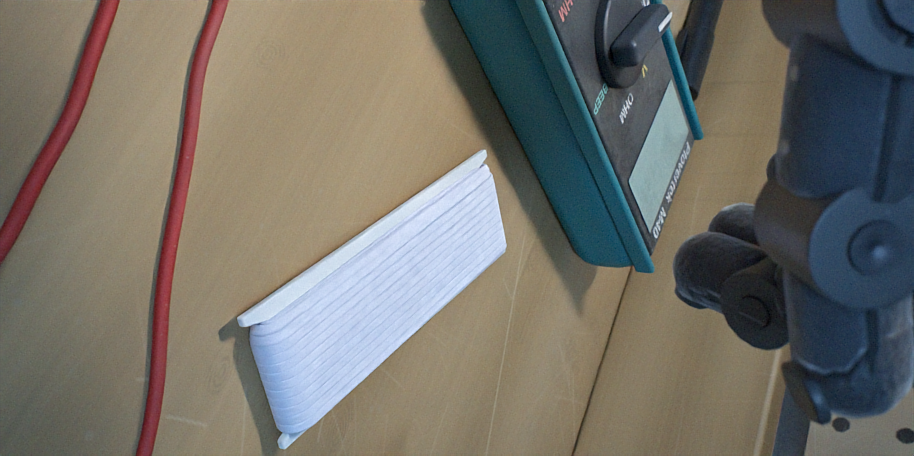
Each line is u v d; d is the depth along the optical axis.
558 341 0.411
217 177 0.240
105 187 0.213
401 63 0.304
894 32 0.111
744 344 0.419
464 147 0.338
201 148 0.236
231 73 0.243
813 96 0.119
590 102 0.338
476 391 0.354
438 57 0.321
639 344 0.444
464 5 0.312
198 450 0.240
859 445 0.381
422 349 0.322
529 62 0.322
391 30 0.298
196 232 0.236
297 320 0.250
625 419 0.424
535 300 0.391
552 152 0.356
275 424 0.263
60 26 0.202
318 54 0.270
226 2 0.236
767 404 0.399
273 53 0.255
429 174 0.320
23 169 0.196
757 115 0.495
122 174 0.217
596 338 0.444
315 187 0.272
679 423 0.411
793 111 0.123
